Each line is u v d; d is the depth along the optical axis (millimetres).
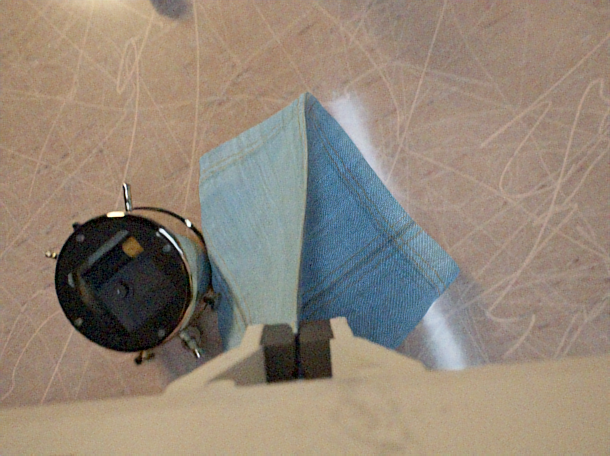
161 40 242
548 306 211
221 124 238
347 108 224
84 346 268
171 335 213
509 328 215
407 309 198
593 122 201
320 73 225
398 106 218
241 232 217
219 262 225
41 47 258
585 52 199
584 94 201
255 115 234
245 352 76
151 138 248
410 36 215
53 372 274
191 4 237
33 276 272
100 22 249
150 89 246
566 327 210
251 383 75
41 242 268
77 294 212
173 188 247
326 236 228
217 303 223
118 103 250
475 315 218
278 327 91
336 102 224
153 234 205
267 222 209
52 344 272
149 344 213
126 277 221
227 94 236
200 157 242
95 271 222
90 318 213
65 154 260
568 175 205
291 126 205
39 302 272
